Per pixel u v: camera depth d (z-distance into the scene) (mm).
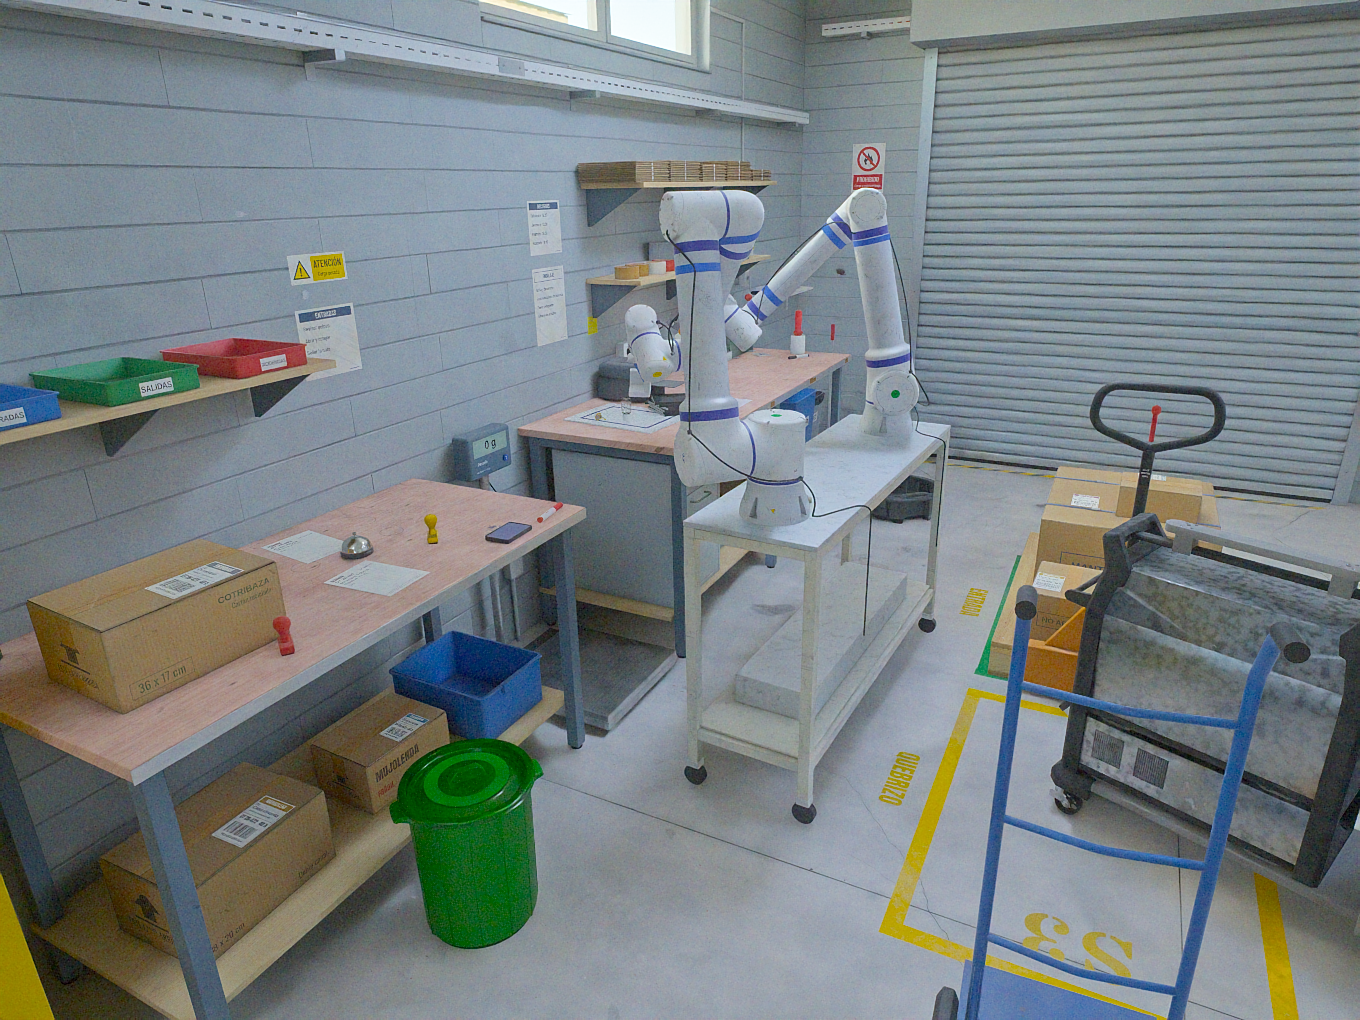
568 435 3295
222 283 2225
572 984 2030
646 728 2988
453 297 2983
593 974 2055
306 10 2327
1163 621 2221
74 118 1869
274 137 2296
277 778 2157
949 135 5215
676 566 3291
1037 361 5387
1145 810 2362
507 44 3044
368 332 2673
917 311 5598
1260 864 2166
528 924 2199
